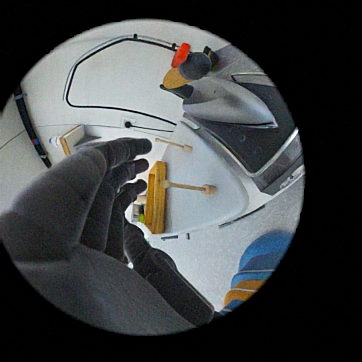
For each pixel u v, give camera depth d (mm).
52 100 248
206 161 161
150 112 405
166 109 388
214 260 580
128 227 64
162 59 185
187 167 231
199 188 124
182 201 228
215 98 77
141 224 734
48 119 330
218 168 129
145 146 63
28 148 368
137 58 184
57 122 370
